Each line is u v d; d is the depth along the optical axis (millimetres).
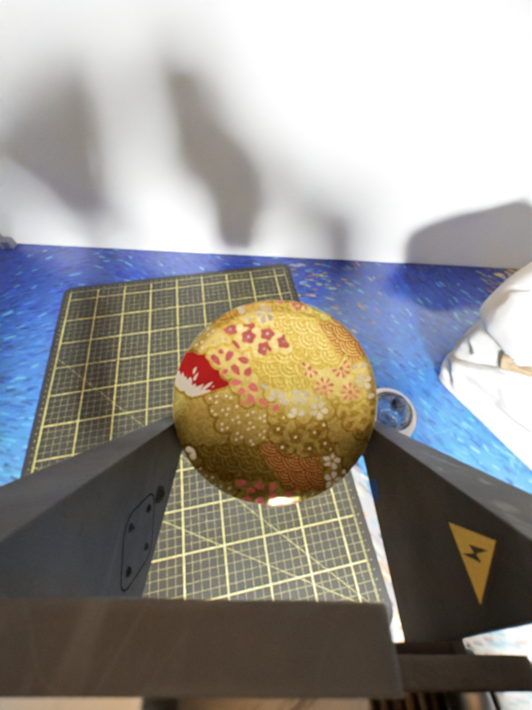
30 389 471
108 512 71
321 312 115
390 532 100
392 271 634
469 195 516
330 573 357
